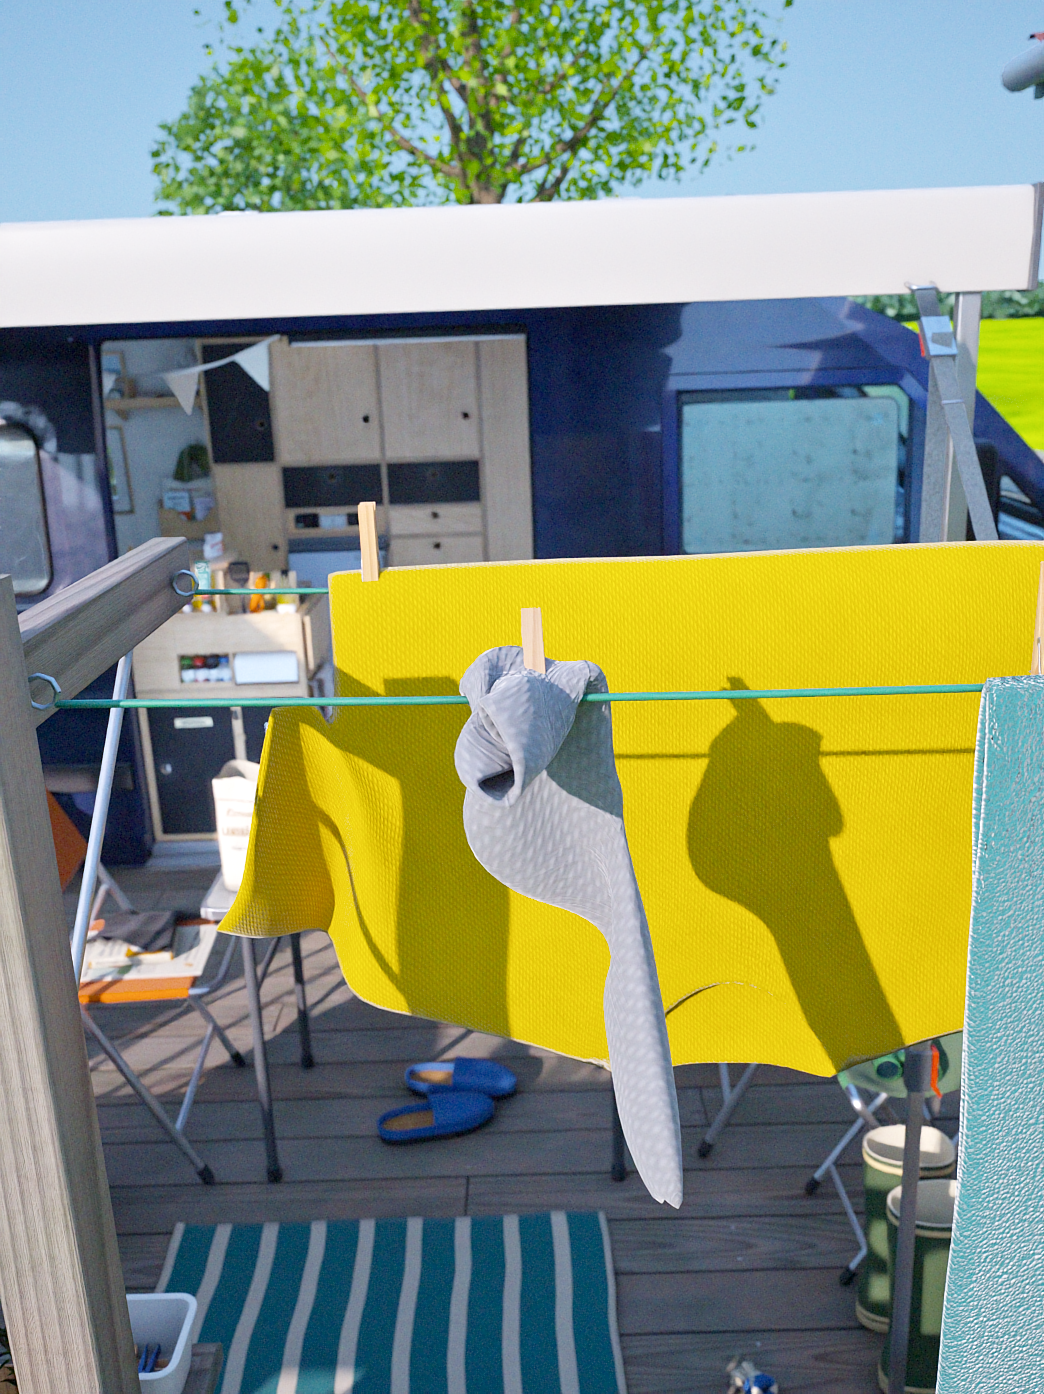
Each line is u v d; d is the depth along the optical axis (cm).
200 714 441.0
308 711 81.5
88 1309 60.1
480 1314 231.2
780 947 85.7
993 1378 66.0
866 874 84.0
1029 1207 63.1
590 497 407.3
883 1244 218.3
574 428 402.6
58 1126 57.1
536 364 401.0
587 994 87.1
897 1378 199.9
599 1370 217.7
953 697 80.1
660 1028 58.6
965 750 81.3
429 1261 244.8
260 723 442.0
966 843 83.4
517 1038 88.2
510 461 529.5
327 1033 326.5
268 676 437.5
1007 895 58.0
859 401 406.3
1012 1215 63.1
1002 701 55.5
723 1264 241.8
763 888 84.3
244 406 522.7
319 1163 275.5
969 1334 65.0
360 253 147.9
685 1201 259.4
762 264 148.4
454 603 79.4
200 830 454.1
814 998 86.7
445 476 531.3
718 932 85.4
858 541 417.9
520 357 516.9
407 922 85.0
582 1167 271.0
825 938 85.4
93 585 68.9
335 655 80.0
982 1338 65.2
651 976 59.1
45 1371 61.1
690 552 418.9
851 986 86.4
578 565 80.1
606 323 399.7
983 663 79.3
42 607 63.6
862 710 80.5
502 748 53.1
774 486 413.3
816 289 149.4
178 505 585.9
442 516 536.3
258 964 363.8
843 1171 266.7
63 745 418.7
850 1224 251.2
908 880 83.9
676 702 80.2
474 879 85.0
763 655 79.3
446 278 148.9
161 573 78.5
